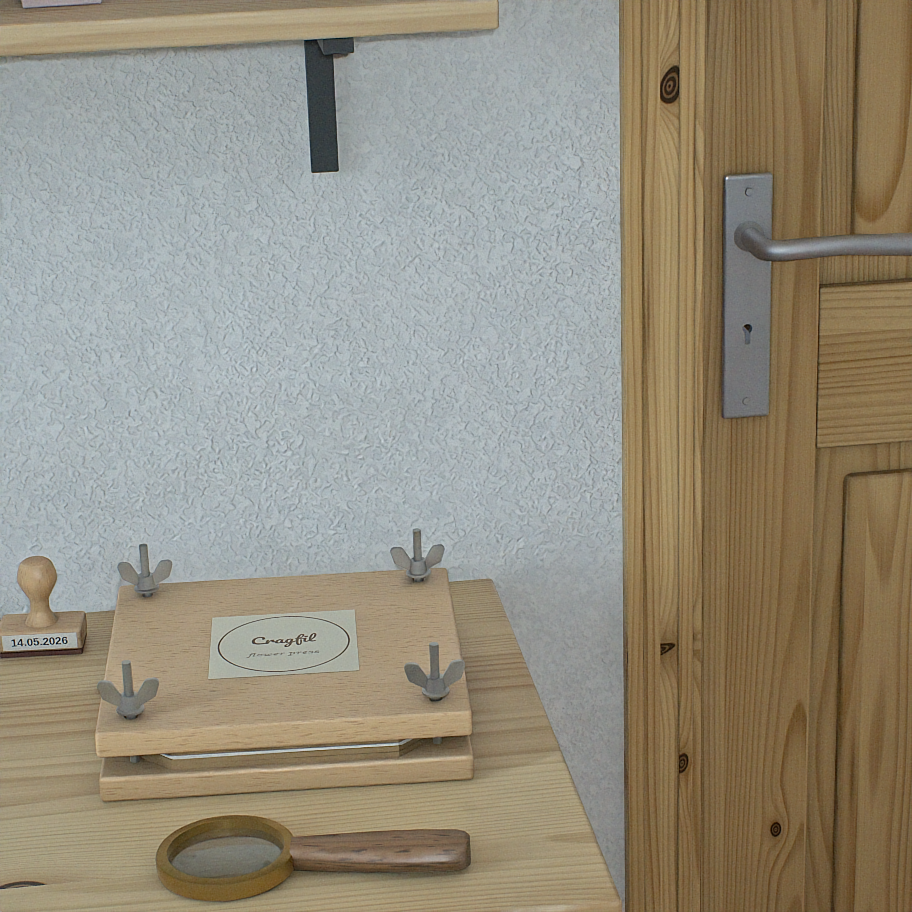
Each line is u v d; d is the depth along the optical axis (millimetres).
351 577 1688
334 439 1758
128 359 1714
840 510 1972
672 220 1722
